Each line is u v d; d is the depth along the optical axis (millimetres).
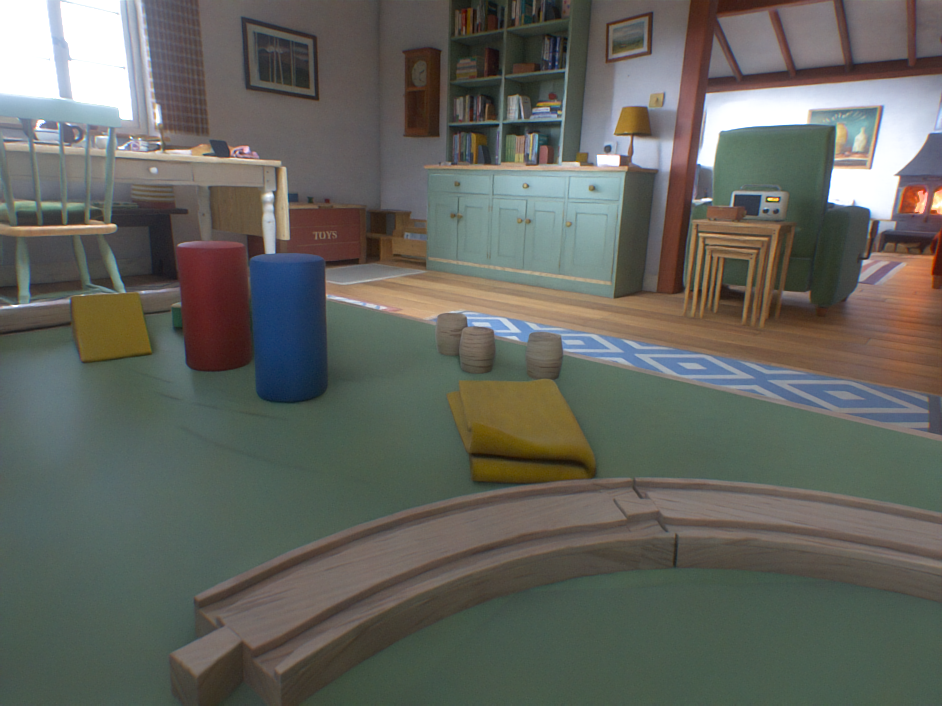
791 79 7806
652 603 184
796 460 286
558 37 3980
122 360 402
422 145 5130
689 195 3867
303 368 332
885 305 3786
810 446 302
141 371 381
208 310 373
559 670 158
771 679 159
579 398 356
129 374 375
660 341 2738
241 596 169
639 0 3815
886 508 225
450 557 184
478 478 249
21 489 239
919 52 6931
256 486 245
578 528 203
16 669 155
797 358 2534
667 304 3612
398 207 5427
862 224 3531
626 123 3751
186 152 3283
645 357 2452
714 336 2864
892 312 3572
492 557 184
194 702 141
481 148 4543
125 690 149
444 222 4539
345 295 3577
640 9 3819
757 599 189
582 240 3833
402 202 5386
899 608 188
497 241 4245
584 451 248
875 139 7387
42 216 2368
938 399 2078
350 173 5242
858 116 7438
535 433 266
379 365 407
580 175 3763
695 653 166
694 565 202
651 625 175
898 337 2961
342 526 218
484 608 179
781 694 155
